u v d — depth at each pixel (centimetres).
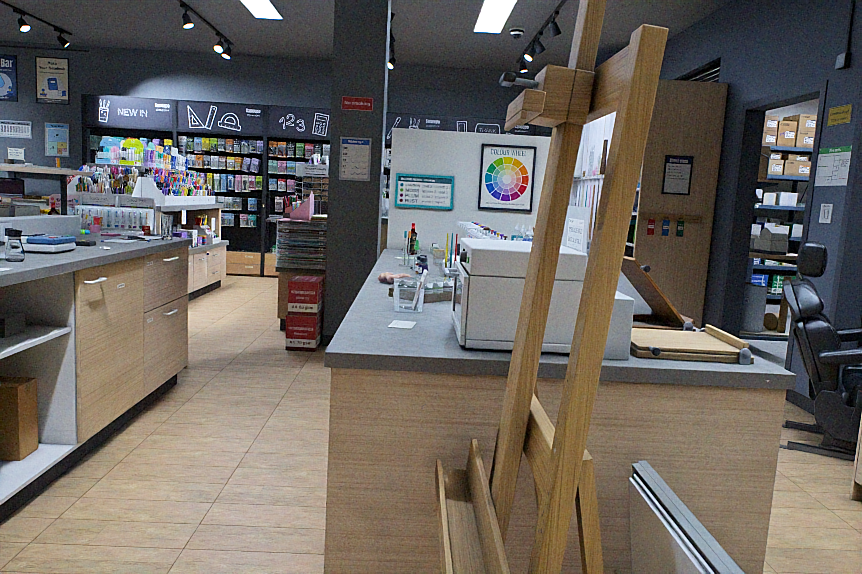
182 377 416.8
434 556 141.1
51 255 270.8
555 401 137.2
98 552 216.6
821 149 417.3
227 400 377.1
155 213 570.4
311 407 373.0
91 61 891.5
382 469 138.3
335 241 512.3
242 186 888.4
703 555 99.6
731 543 142.3
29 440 260.9
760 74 497.3
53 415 271.9
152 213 570.4
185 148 879.8
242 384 409.1
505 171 392.0
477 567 99.2
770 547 244.3
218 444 312.4
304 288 494.9
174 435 320.6
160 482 269.6
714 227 560.2
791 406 427.4
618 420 138.0
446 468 134.0
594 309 81.1
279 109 872.1
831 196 405.0
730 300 535.1
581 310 83.7
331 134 501.5
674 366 138.3
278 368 450.0
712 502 140.9
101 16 722.7
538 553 86.0
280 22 705.5
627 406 137.7
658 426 138.4
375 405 136.4
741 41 529.6
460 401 136.7
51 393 270.7
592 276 81.2
